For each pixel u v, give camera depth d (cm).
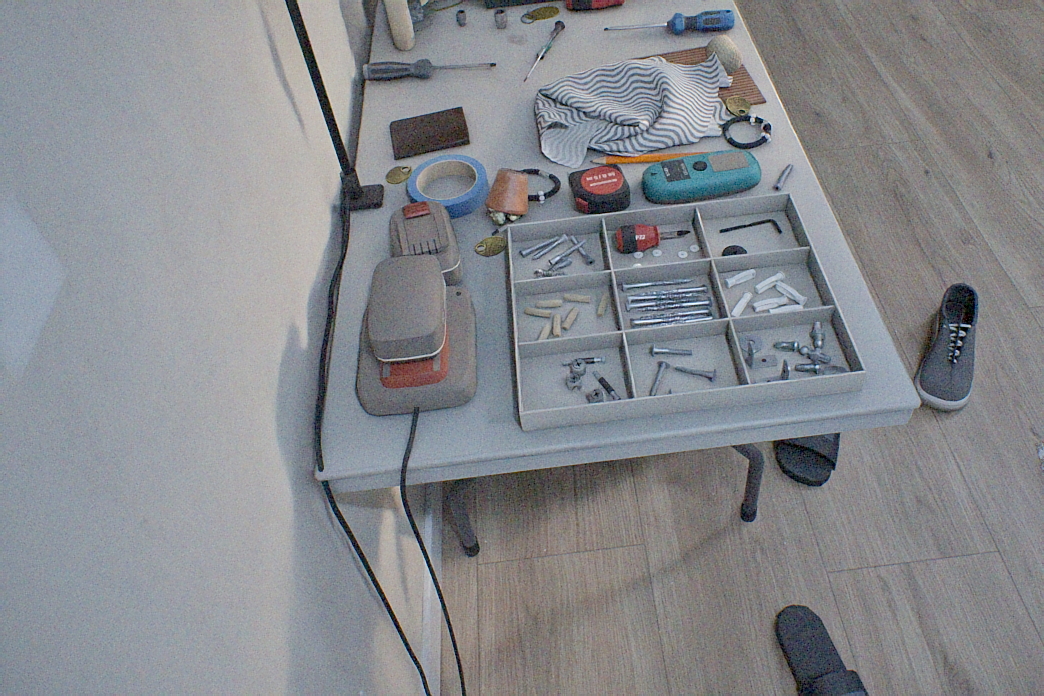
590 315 95.1
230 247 74.6
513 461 85.1
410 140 118.6
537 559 153.5
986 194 212.3
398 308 85.2
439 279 88.2
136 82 60.6
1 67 45.3
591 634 143.6
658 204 107.6
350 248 105.8
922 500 156.5
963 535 151.3
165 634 55.6
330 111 101.3
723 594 146.9
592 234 104.2
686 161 108.5
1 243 43.5
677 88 117.7
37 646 42.8
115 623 50.0
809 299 94.5
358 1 145.1
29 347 44.9
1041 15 267.6
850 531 153.3
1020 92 240.5
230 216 75.5
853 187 217.4
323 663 86.5
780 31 271.3
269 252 84.7
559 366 90.4
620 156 113.7
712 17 133.4
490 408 87.6
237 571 68.1
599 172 107.3
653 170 107.7
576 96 120.6
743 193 108.0
